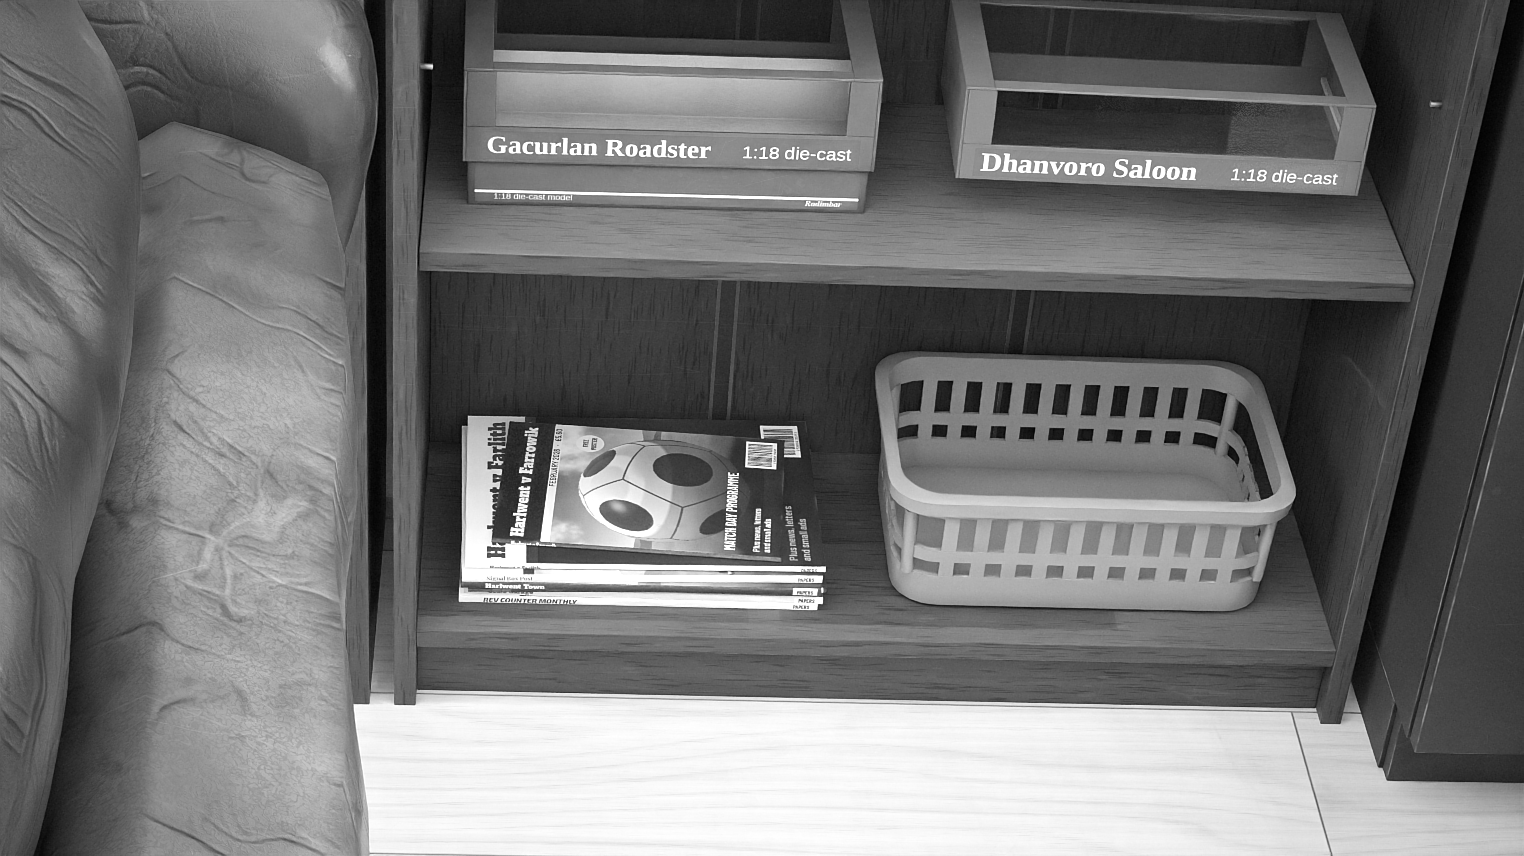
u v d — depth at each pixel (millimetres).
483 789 2466
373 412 2468
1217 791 2524
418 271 2326
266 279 1332
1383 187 2454
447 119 2457
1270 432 2599
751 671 2563
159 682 1102
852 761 2523
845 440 2729
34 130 1144
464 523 2563
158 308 1288
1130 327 2673
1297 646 2558
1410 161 2380
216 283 1310
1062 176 2359
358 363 2339
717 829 2446
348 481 1290
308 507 1234
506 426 2670
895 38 2495
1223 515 2509
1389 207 2435
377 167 2420
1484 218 2313
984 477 2712
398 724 2522
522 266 2309
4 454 997
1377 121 2477
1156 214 2413
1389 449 2434
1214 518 2510
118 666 1117
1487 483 2305
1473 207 2341
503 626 2509
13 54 1175
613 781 2484
